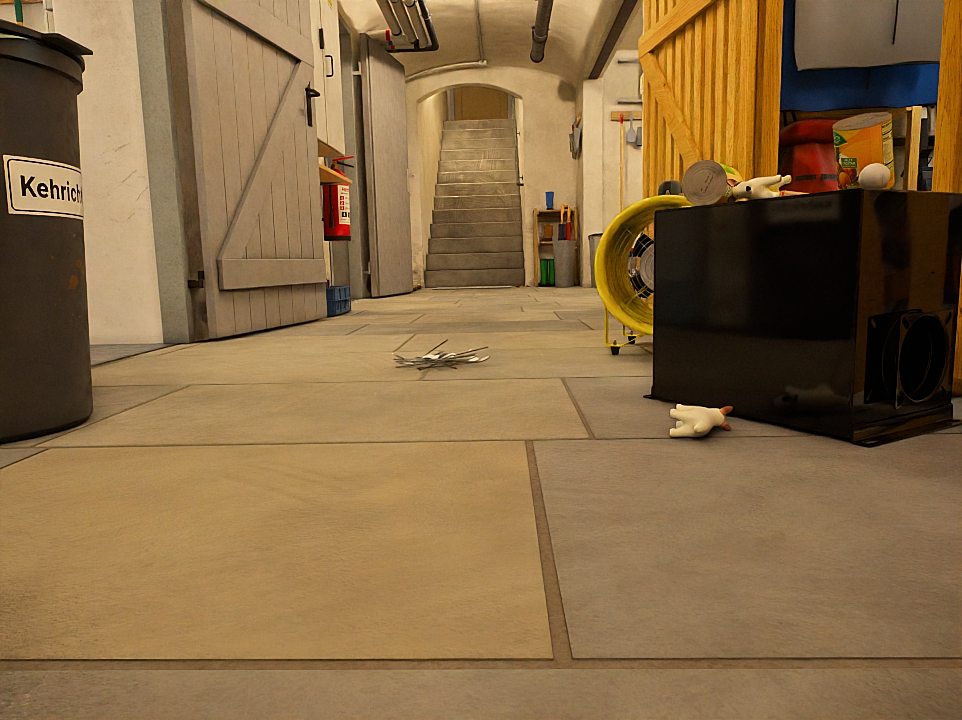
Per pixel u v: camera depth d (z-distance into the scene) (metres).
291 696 0.421
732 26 2.113
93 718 0.405
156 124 2.358
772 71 2.029
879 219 0.923
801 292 0.993
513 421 1.132
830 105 2.301
